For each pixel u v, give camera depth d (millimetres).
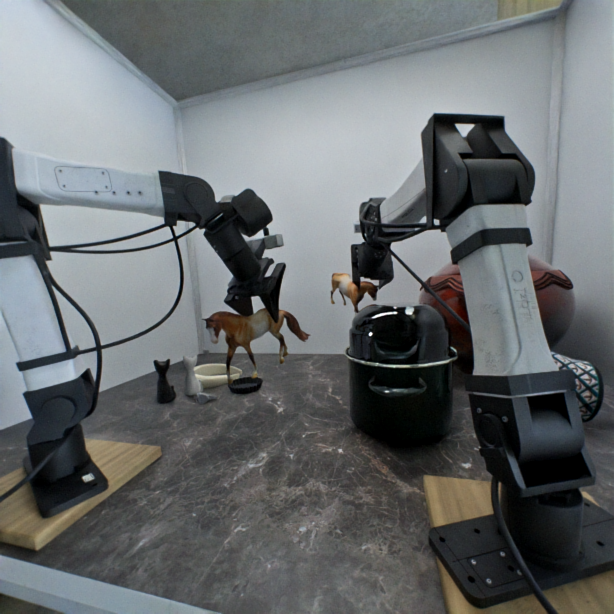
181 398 776
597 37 723
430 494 358
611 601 232
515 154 315
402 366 463
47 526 339
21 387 680
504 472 263
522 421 256
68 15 778
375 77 1005
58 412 396
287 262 1178
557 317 644
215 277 1268
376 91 1011
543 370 270
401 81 988
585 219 778
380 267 718
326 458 473
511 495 269
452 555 267
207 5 1292
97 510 384
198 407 710
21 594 342
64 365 403
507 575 247
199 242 1263
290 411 659
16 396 670
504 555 264
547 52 882
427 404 480
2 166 345
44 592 330
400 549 306
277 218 1162
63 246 447
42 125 731
